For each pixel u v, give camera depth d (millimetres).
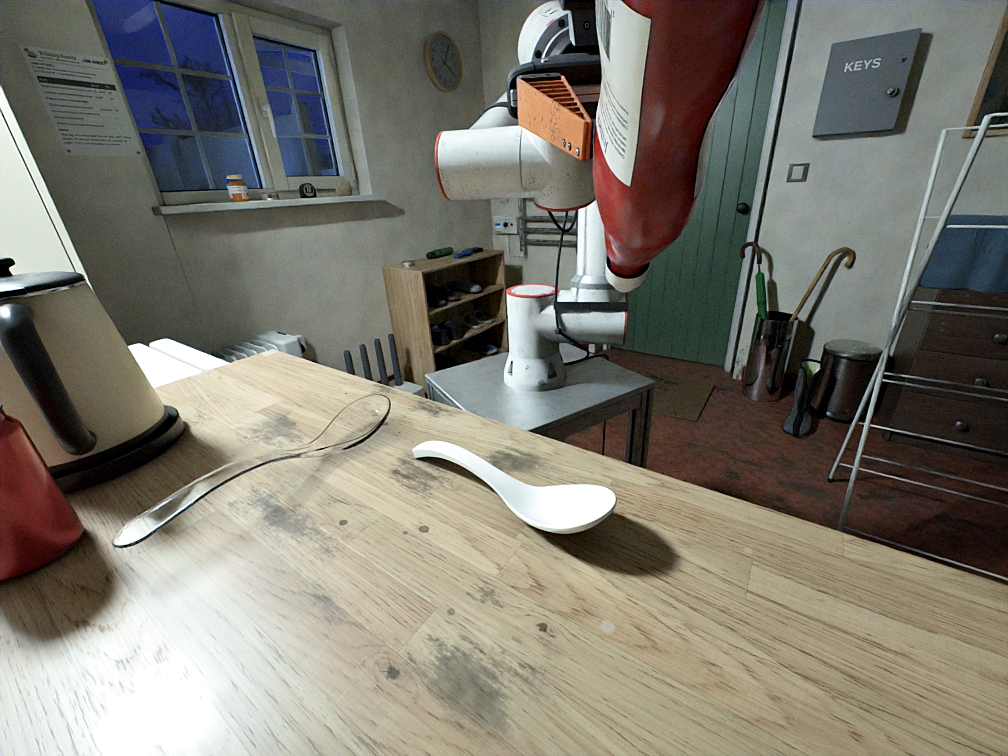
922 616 294
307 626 306
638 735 238
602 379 969
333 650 289
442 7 2494
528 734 241
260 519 410
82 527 399
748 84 2233
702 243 2631
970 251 1199
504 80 2809
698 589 320
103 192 1462
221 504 432
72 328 448
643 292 2953
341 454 506
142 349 1082
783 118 2087
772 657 273
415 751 236
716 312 2730
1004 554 1390
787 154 2128
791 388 2492
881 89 1805
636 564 343
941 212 1899
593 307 839
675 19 124
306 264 2110
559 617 304
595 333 861
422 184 2626
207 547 380
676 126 160
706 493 417
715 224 2553
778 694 254
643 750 232
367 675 274
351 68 2108
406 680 270
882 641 279
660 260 2810
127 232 1533
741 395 2463
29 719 259
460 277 3059
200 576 351
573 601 316
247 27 1784
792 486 1733
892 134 1897
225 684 272
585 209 809
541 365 916
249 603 326
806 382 2044
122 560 370
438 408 601
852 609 300
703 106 152
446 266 2474
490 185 495
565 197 488
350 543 377
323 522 402
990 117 887
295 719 252
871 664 267
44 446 444
